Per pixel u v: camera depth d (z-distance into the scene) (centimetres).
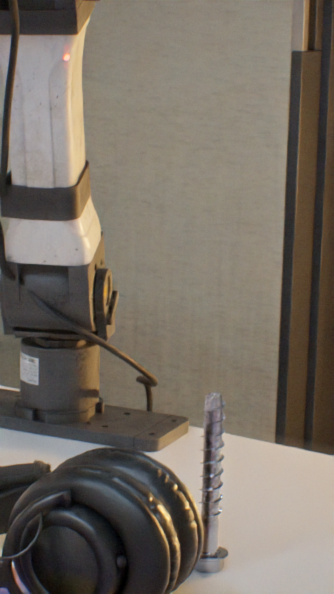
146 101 190.0
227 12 181.8
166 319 193.4
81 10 108.1
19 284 118.0
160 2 186.6
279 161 181.2
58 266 118.2
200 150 186.8
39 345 121.9
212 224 187.6
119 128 192.8
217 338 189.7
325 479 113.2
